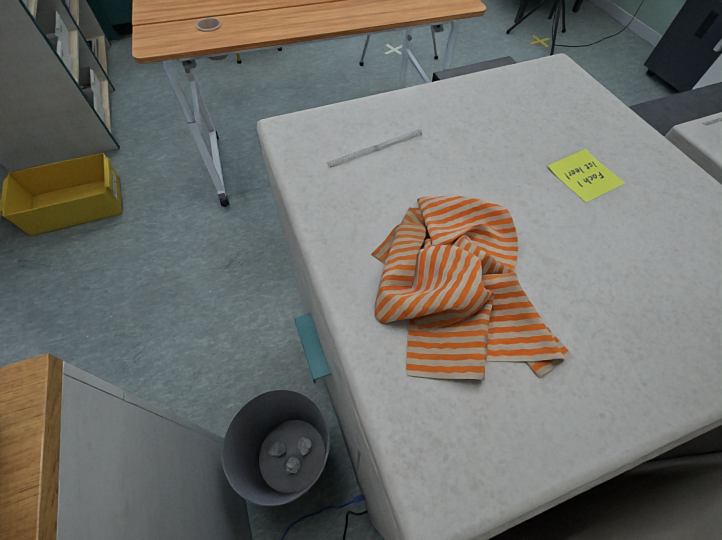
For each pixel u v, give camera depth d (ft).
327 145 1.835
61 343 4.708
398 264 1.369
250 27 4.105
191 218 5.772
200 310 4.967
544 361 1.271
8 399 1.512
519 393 1.227
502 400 1.215
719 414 1.210
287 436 4.170
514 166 1.777
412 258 1.381
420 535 1.026
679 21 7.027
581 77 2.161
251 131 6.841
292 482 3.940
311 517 3.795
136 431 2.132
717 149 2.138
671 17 8.051
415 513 1.051
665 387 1.245
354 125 1.916
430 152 1.819
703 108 2.556
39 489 1.354
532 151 1.832
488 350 1.297
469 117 1.962
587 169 1.769
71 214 5.467
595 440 1.157
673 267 1.491
